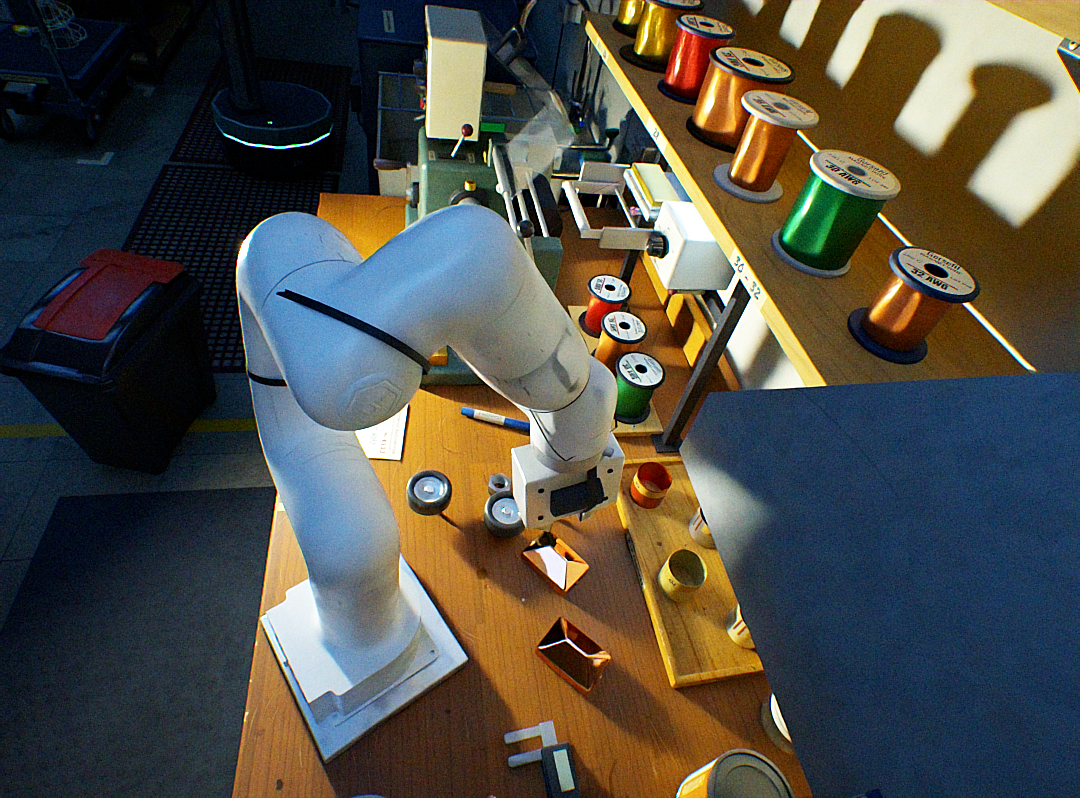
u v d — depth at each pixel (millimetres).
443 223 341
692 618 774
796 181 704
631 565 819
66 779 1238
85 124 2735
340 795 595
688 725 690
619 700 697
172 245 2417
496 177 1082
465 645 712
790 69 707
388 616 582
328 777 604
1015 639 190
